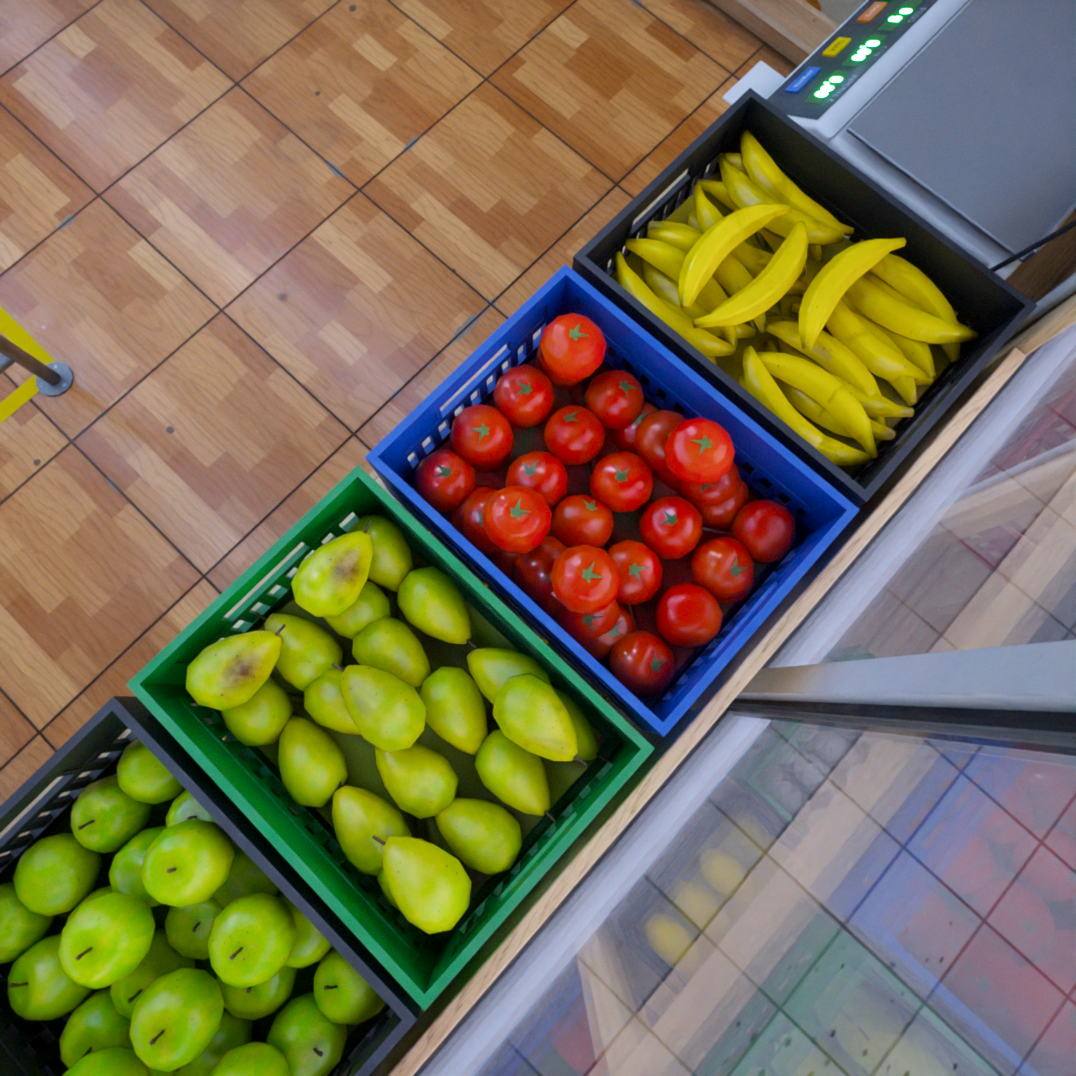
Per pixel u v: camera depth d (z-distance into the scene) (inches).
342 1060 27.32
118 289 65.44
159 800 27.94
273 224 67.01
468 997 26.13
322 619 30.65
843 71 34.44
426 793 27.19
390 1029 24.11
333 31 71.72
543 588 29.09
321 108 69.77
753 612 27.53
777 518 29.46
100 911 24.24
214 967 23.83
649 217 32.64
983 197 31.44
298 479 61.75
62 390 63.07
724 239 29.65
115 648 58.55
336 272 66.01
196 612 59.24
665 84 70.74
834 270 29.38
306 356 64.20
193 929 26.11
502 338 29.18
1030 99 32.56
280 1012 26.62
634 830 39.78
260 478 61.74
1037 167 31.79
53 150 68.49
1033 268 35.80
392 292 65.63
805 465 27.91
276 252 66.39
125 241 66.49
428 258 66.41
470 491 30.47
